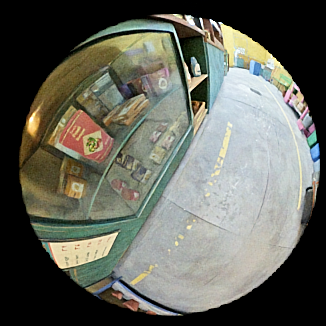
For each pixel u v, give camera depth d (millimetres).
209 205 551
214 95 808
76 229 110
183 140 537
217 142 715
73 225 107
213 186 595
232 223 438
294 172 272
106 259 250
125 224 338
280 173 381
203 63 325
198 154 727
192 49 236
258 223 344
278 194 336
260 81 1012
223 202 526
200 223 518
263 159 506
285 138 417
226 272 233
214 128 779
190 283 261
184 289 224
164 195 678
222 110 846
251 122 668
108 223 238
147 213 521
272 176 420
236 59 1552
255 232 322
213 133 761
